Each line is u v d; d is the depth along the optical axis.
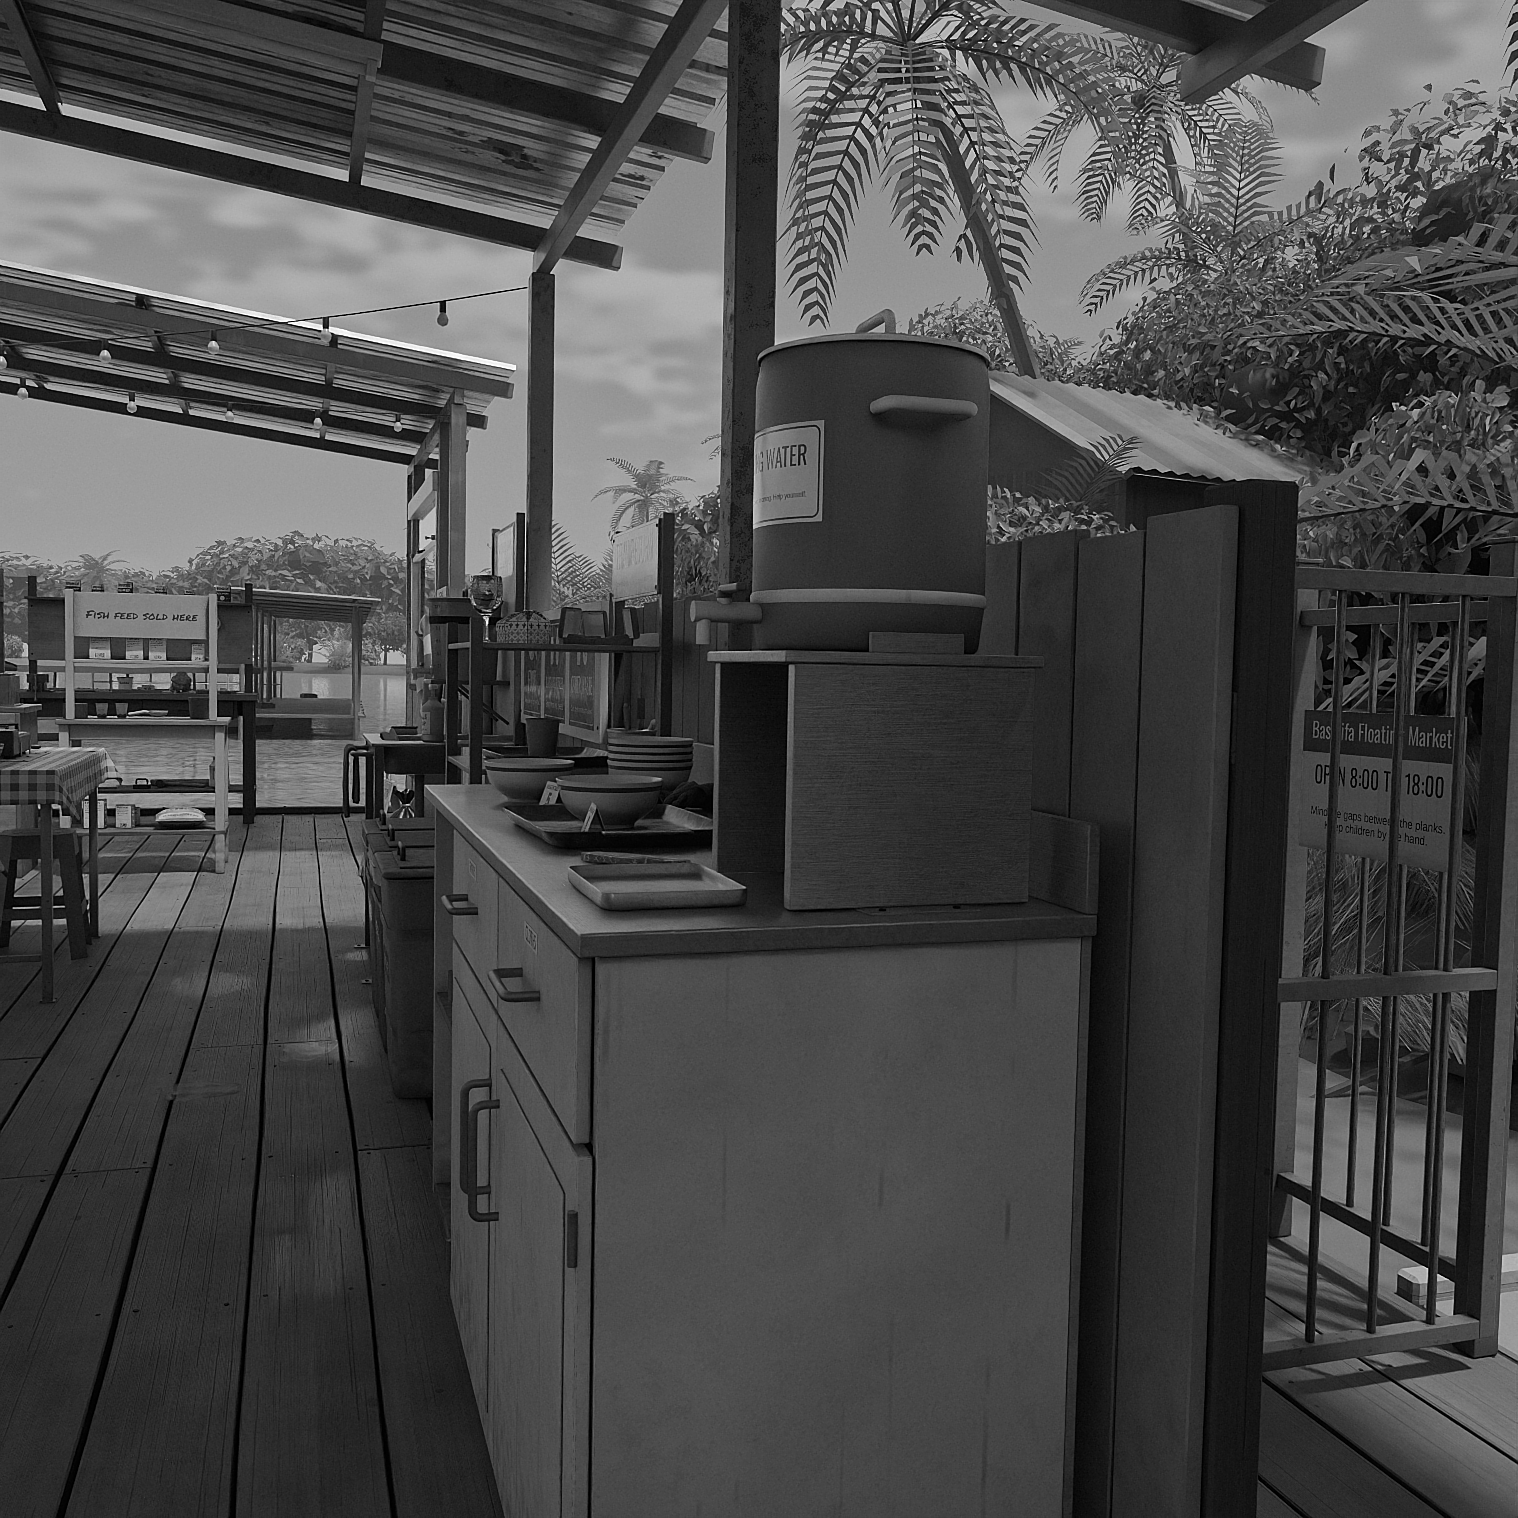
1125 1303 1.490
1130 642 1.481
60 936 5.697
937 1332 1.430
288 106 4.386
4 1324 2.389
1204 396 24.622
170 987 4.852
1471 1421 2.171
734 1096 1.349
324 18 3.755
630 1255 1.327
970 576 1.497
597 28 3.599
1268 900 1.369
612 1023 1.308
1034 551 1.673
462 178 4.799
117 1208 2.903
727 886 1.520
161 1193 2.986
